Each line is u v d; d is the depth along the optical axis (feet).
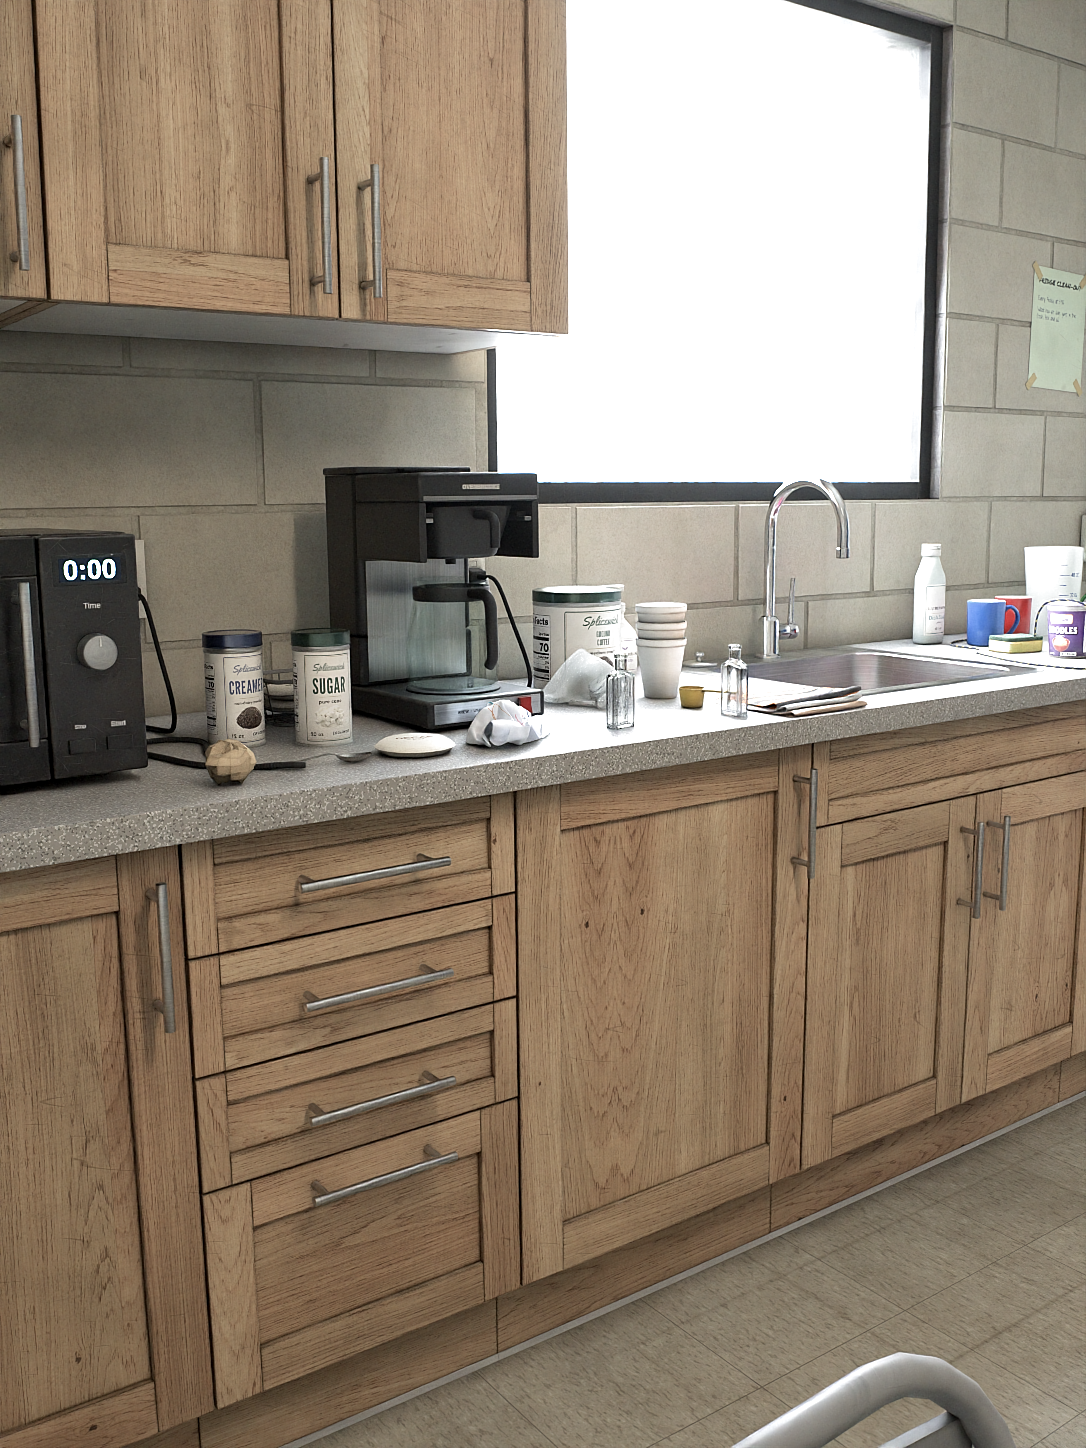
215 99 5.461
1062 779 8.107
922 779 7.370
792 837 6.791
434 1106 5.730
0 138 4.987
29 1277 4.819
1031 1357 6.355
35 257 5.119
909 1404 6.040
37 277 5.133
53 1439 4.923
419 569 6.759
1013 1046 8.200
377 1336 5.717
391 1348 6.031
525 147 6.338
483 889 5.728
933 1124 8.174
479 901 5.725
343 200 5.817
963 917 7.712
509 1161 6.008
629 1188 6.497
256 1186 5.283
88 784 5.161
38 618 4.916
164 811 4.725
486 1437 5.864
